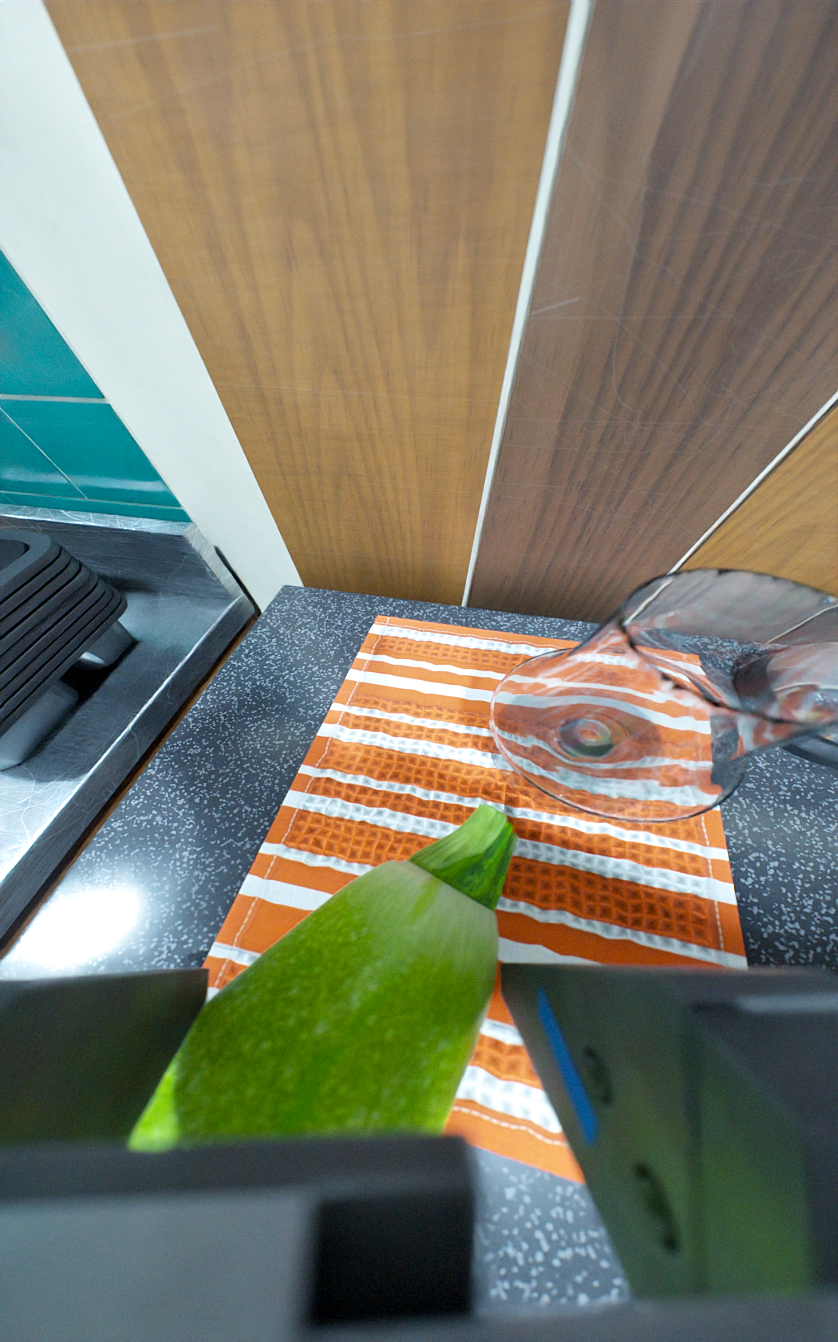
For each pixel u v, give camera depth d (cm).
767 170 9.7
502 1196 11.5
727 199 10.2
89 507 28.2
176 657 27.5
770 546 19.4
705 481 17.1
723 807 18.1
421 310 13.7
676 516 18.9
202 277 14.1
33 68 10.8
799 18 8.0
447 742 20.3
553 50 8.8
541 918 15.5
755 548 19.7
